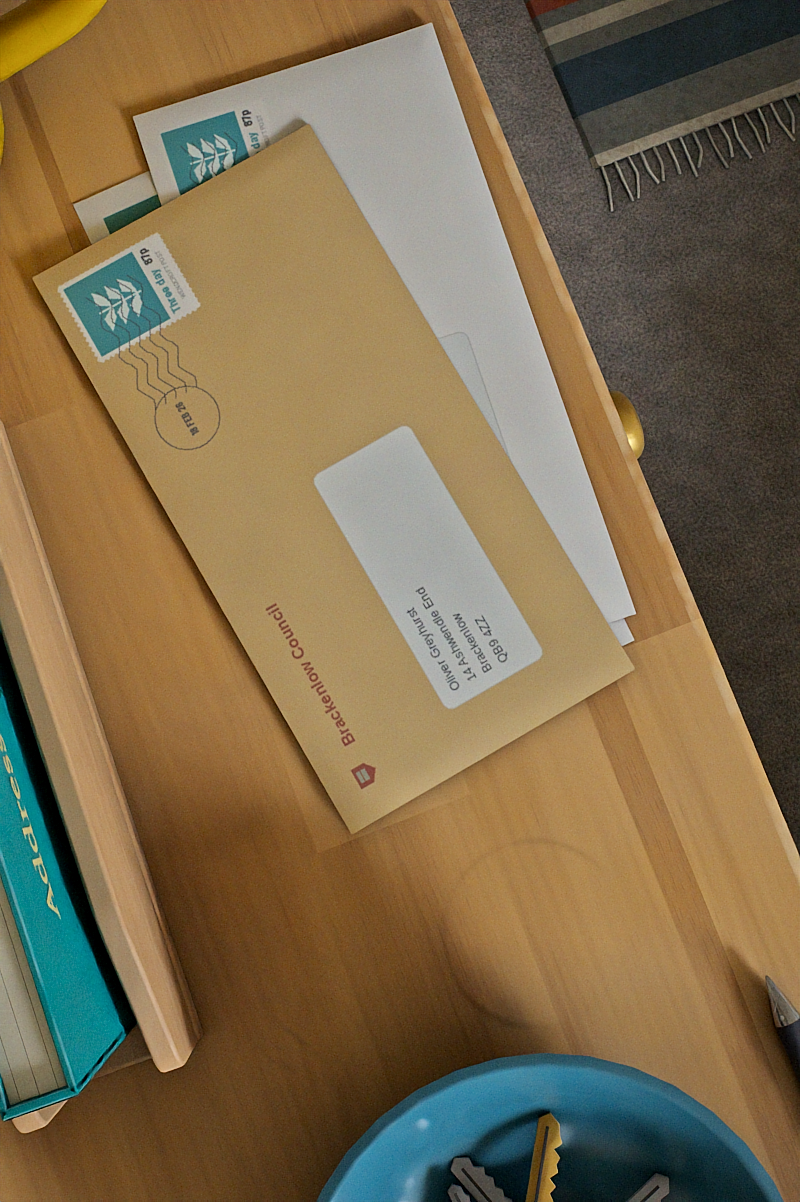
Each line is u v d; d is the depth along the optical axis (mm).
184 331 526
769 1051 508
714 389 1346
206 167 534
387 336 527
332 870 513
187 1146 503
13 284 532
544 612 517
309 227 530
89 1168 502
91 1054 410
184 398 524
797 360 1349
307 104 536
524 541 520
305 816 514
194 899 511
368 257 530
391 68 538
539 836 514
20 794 431
